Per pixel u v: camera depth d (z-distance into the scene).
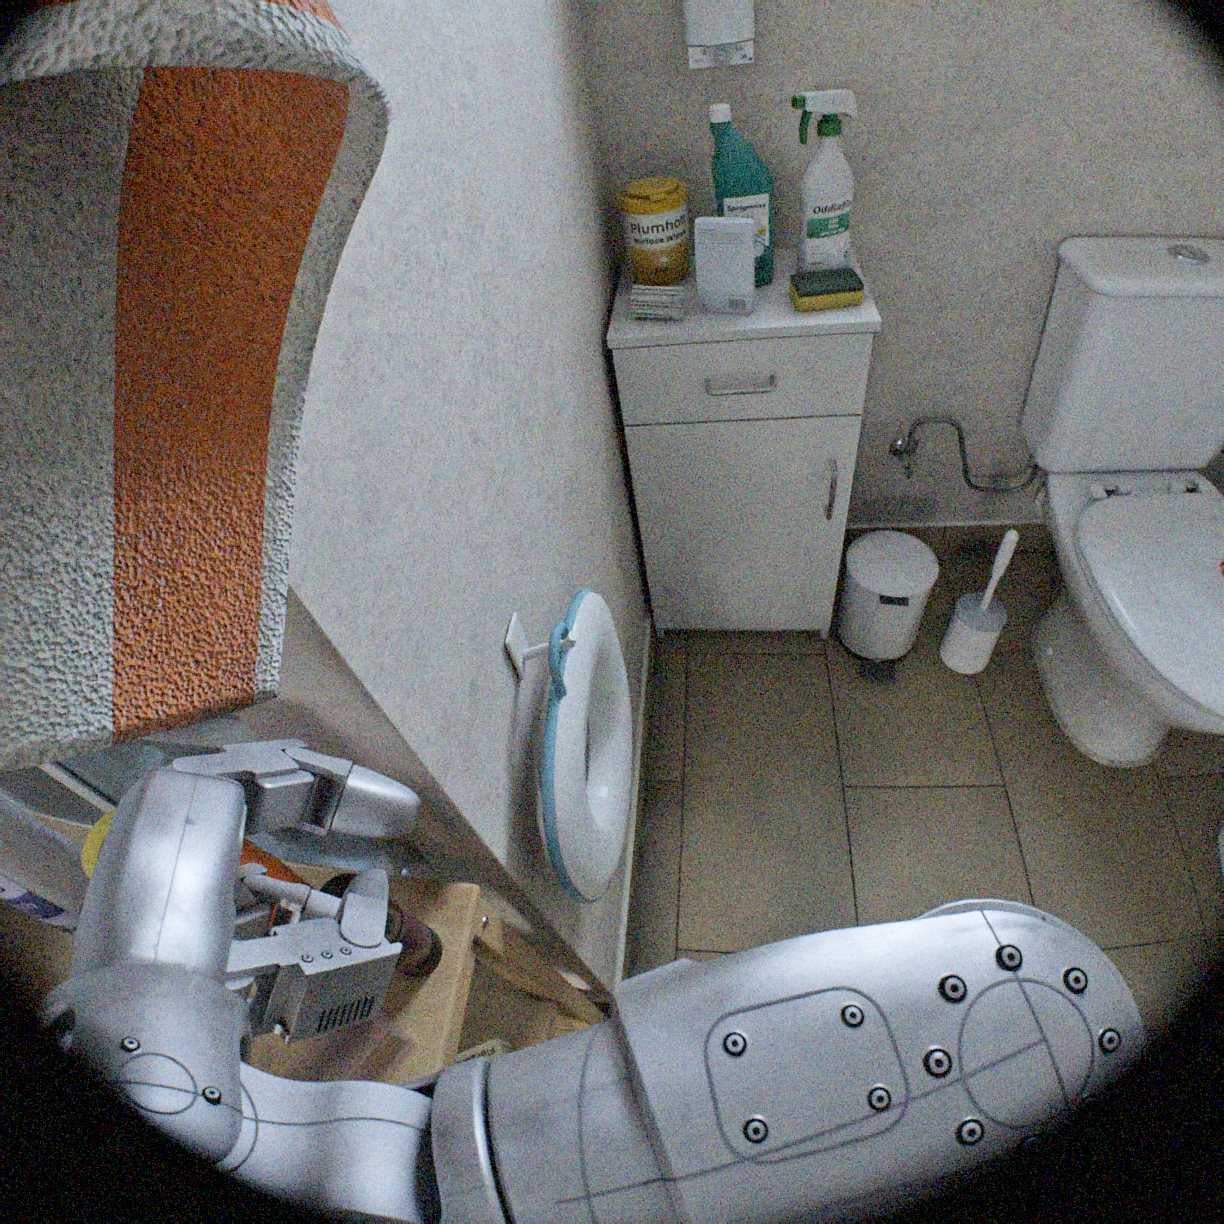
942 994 0.116
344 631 0.308
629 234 1.010
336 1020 0.184
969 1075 0.104
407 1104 0.126
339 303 0.309
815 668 1.424
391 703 0.349
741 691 1.410
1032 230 1.051
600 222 1.020
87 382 0.174
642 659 1.376
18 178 0.146
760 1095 0.106
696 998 0.123
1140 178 0.960
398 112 0.366
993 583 1.218
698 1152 0.100
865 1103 0.104
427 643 0.394
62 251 0.162
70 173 0.160
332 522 0.301
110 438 0.183
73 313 0.168
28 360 0.156
